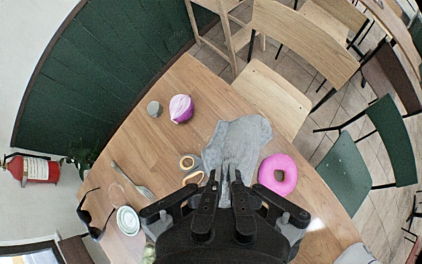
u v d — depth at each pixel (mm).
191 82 466
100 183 489
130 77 1136
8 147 496
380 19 258
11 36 253
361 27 343
